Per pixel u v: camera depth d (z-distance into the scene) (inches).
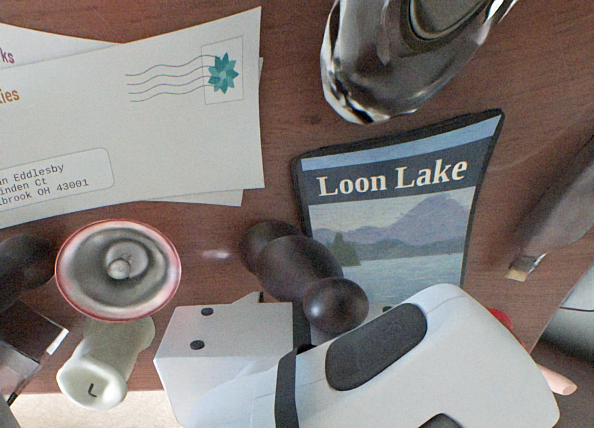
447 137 8.29
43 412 54.29
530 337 12.77
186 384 6.96
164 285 8.20
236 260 11.62
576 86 8.30
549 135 8.77
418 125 8.57
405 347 3.31
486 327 3.00
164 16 7.45
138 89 8.11
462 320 2.95
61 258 7.56
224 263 11.70
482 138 8.30
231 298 12.54
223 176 9.65
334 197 9.49
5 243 9.64
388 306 6.41
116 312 8.53
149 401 52.73
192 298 12.57
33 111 8.42
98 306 8.46
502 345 3.08
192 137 8.89
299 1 7.34
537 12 7.64
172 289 8.14
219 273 11.94
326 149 8.62
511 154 8.97
